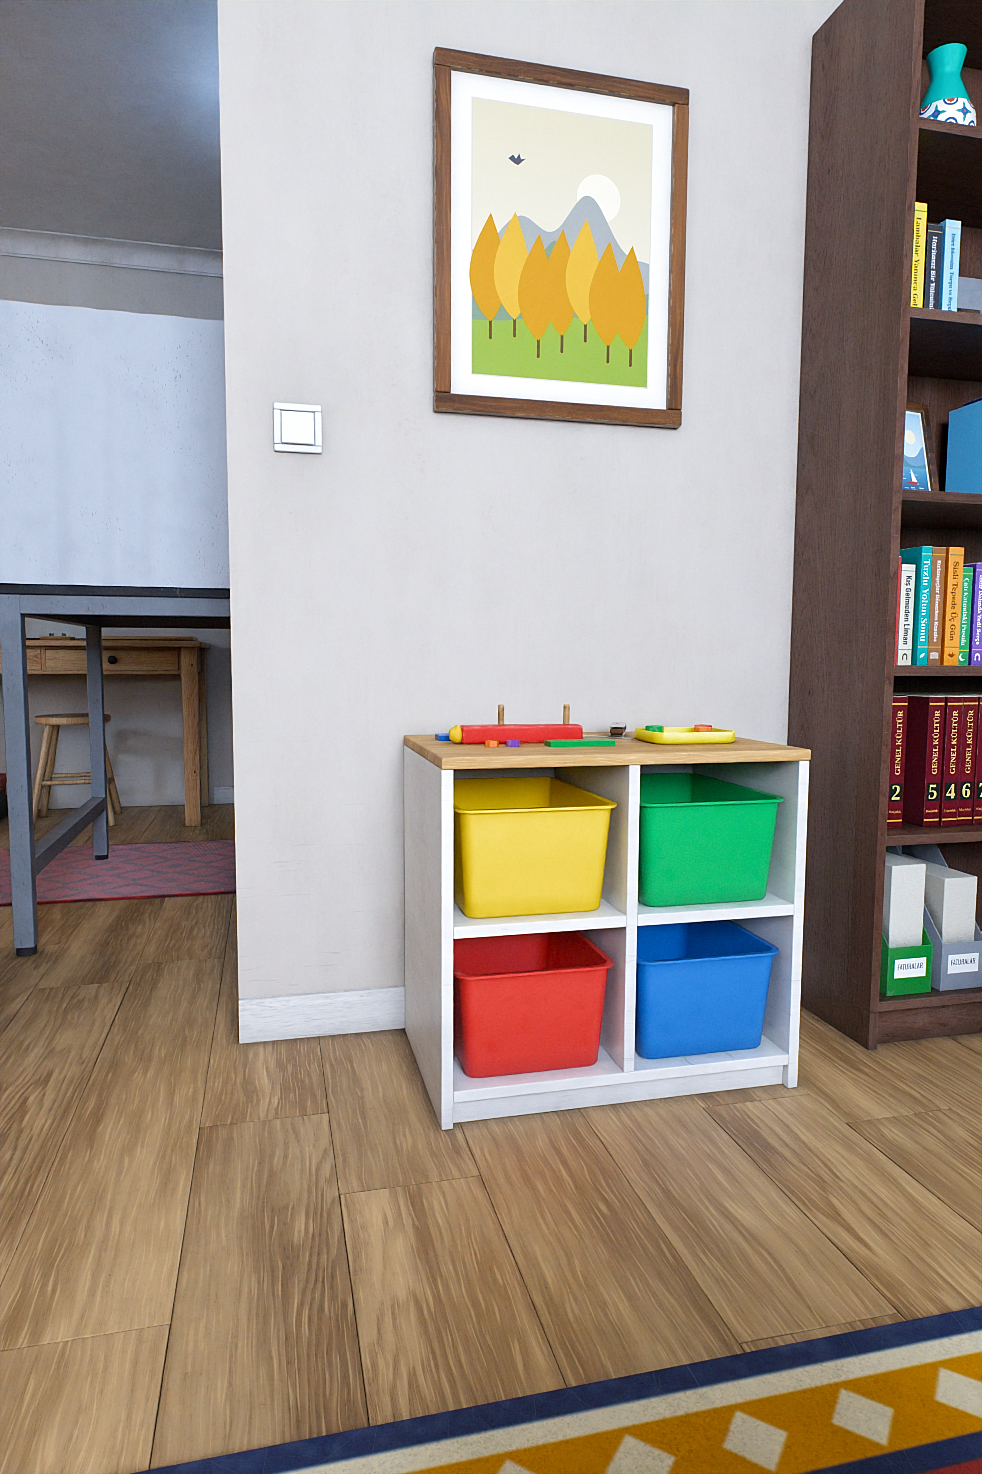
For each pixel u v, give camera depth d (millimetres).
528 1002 1387
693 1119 1387
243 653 1601
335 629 1636
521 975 1368
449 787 1306
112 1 2500
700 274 1740
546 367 1672
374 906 1699
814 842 1785
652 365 1720
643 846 1424
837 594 1699
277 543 1598
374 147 1577
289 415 1575
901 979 1664
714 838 1438
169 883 2787
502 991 1374
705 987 1458
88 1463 792
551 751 1386
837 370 1688
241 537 1583
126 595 2094
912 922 1676
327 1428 829
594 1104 1424
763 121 1742
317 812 1658
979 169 1627
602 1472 778
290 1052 1614
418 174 1599
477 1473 776
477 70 1585
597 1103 1426
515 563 1704
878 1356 908
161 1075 1524
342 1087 1484
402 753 1685
